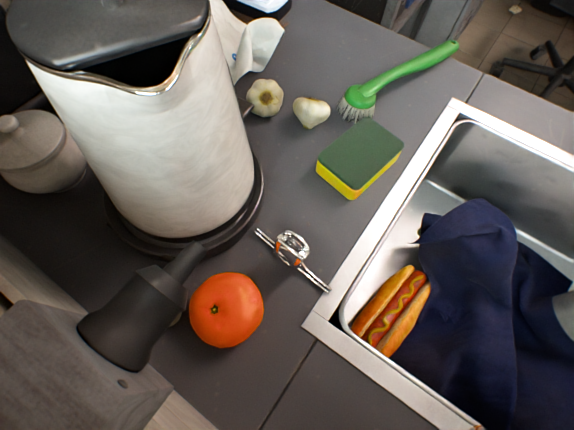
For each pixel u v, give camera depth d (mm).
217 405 295
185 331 322
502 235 420
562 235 501
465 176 528
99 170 253
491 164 482
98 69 280
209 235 337
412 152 425
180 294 174
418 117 451
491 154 469
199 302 291
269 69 485
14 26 180
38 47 172
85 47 174
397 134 437
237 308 285
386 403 299
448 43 499
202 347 316
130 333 158
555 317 428
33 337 137
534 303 477
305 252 308
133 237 339
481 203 459
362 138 392
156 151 223
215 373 306
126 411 139
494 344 414
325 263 356
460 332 439
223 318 284
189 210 288
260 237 361
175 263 181
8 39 344
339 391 302
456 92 474
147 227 311
